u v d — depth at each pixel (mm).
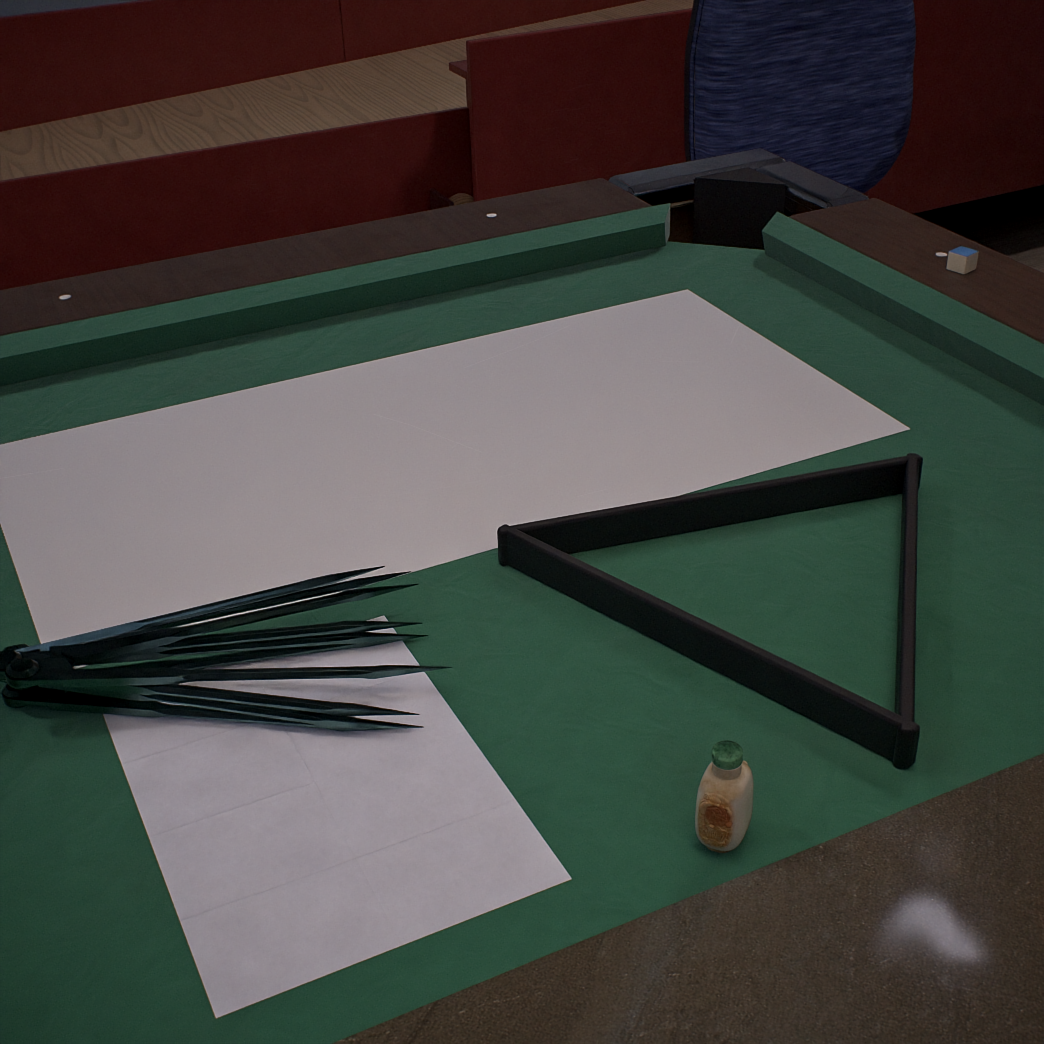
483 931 780
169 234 2709
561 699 951
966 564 1076
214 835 850
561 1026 724
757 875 809
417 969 759
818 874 808
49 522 1167
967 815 845
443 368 1398
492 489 1192
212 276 1519
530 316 1503
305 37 3251
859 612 1026
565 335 1457
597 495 1179
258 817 862
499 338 1455
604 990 743
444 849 834
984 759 888
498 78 2719
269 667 991
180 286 1497
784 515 1144
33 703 953
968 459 1213
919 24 3101
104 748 922
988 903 786
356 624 999
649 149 2943
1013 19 3210
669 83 2891
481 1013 733
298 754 911
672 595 1052
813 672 968
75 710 951
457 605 1049
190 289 1489
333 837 846
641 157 2943
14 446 1284
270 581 1083
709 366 1384
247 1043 722
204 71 3186
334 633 996
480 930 781
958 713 927
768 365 1382
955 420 1274
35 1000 750
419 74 3180
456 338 1460
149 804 875
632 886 806
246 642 990
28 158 2881
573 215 1650
